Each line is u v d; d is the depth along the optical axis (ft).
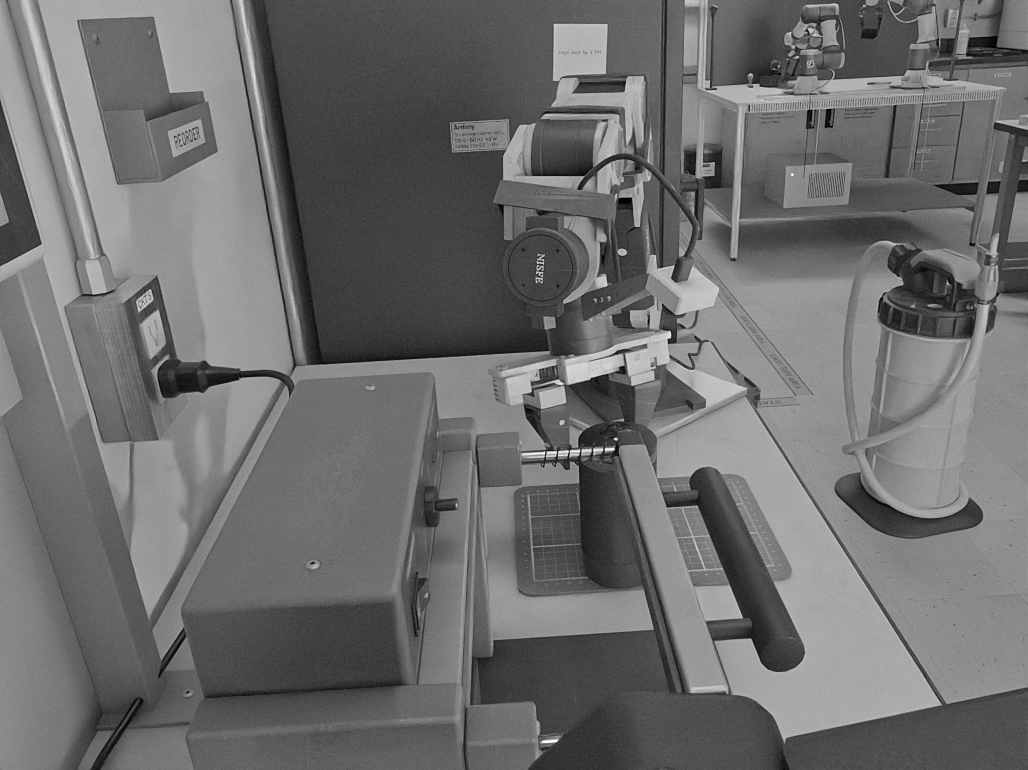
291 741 1.097
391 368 3.923
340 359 4.213
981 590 6.754
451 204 3.920
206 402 2.935
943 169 18.580
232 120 3.402
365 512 1.282
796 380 10.532
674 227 4.012
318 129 3.760
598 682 2.008
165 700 2.057
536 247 1.989
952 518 7.536
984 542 7.327
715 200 16.514
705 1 16.067
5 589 1.743
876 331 11.890
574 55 3.674
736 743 0.671
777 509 2.708
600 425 2.308
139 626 1.978
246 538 1.233
